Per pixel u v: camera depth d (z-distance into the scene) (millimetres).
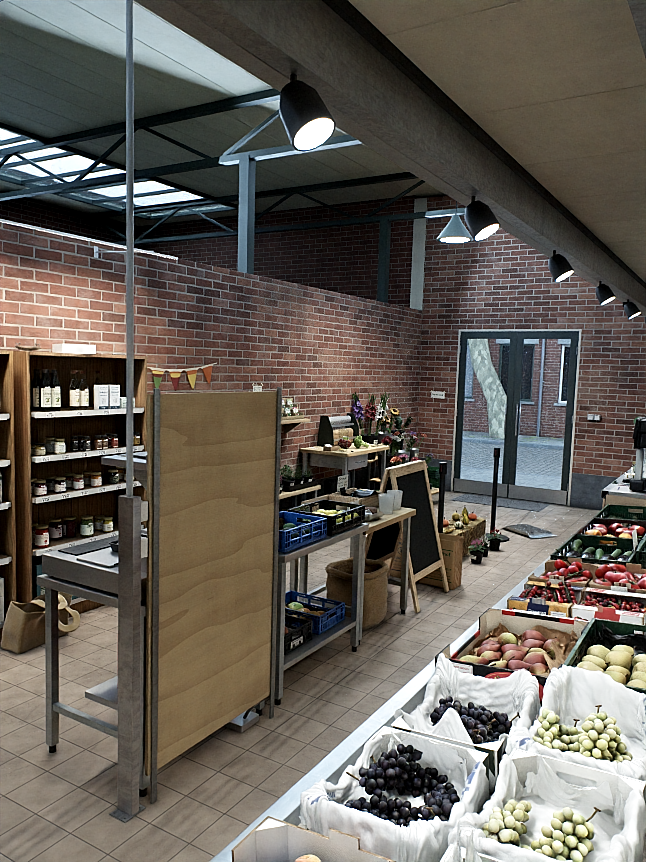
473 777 1663
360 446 7643
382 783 1668
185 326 5866
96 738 3198
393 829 1453
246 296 6536
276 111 6325
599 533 4442
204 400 2824
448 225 6974
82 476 4681
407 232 10082
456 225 6927
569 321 8984
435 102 2017
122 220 12414
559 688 2029
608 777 1607
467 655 2495
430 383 10054
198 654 2919
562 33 1655
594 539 4227
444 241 7134
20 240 4496
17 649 4076
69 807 2705
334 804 1537
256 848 1511
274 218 11285
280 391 3266
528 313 9249
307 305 7445
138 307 5400
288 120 1448
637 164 2656
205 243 12080
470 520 6913
